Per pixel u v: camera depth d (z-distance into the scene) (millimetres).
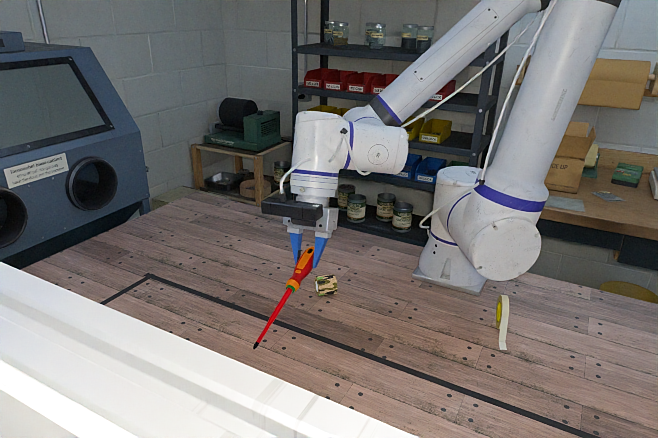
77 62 1731
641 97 1977
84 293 1261
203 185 2985
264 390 115
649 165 2179
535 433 875
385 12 2491
